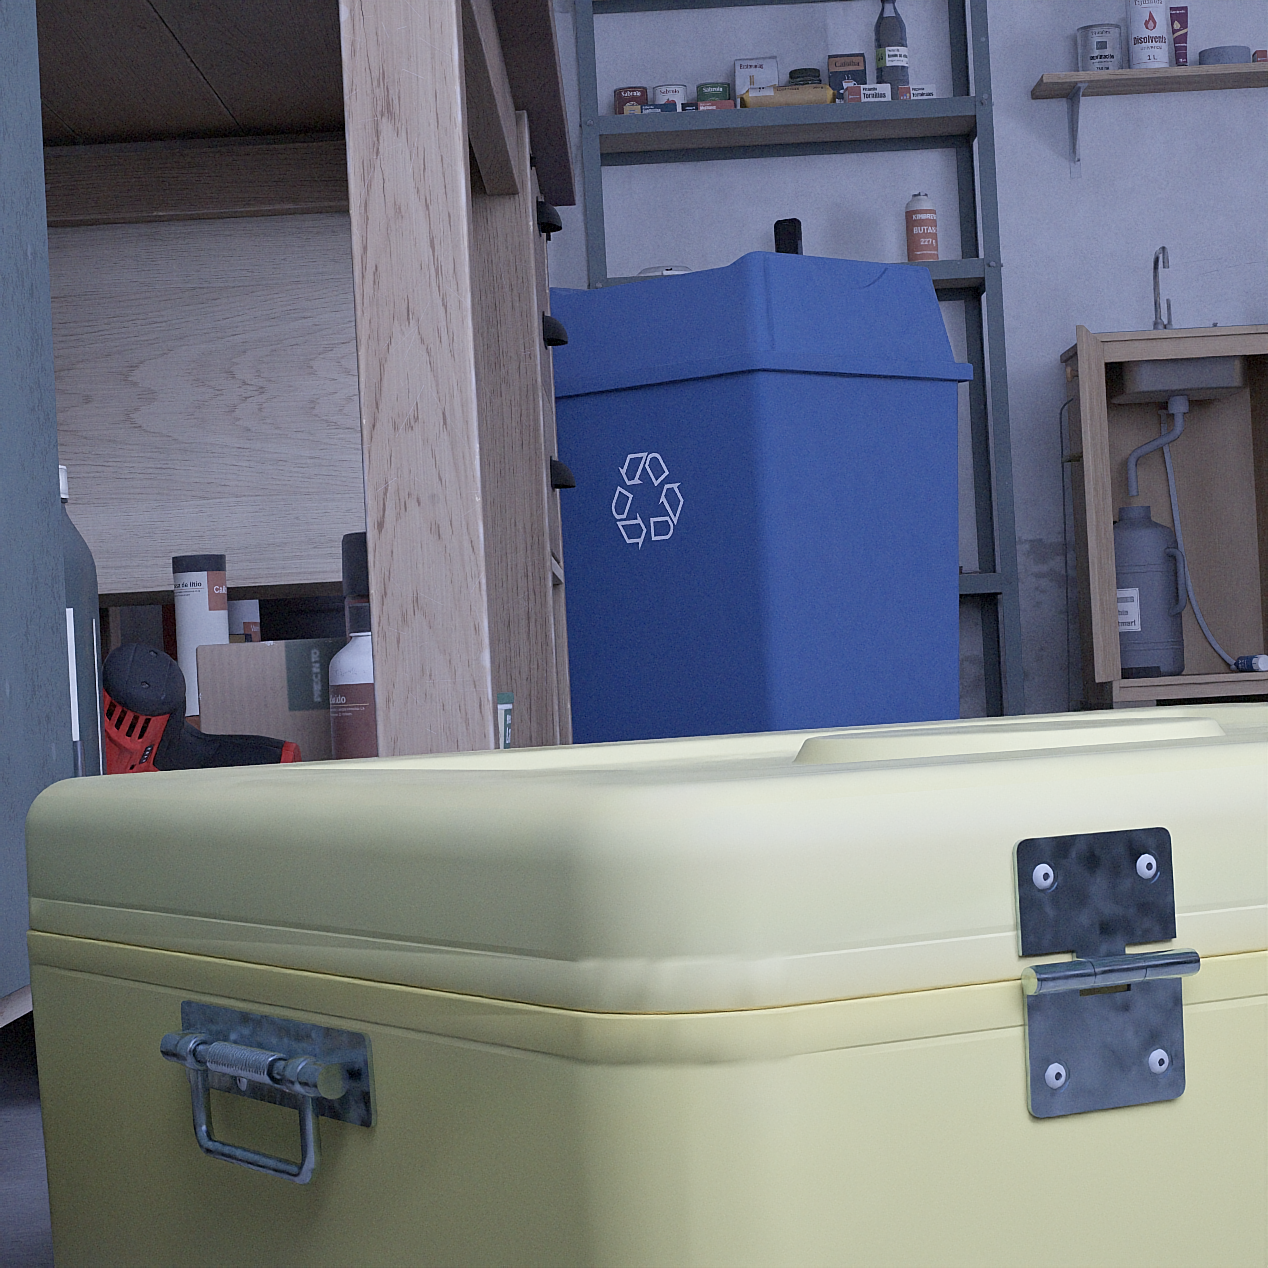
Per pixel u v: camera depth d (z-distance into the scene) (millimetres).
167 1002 1065
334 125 3321
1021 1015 823
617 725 4653
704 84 6685
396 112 1825
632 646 4622
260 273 3356
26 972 1510
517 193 3283
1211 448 6730
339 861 933
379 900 909
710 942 784
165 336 3355
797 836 792
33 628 1573
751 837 787
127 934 1100
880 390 4622
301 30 2835
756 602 4446
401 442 1822
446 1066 872
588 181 6413
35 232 1635
